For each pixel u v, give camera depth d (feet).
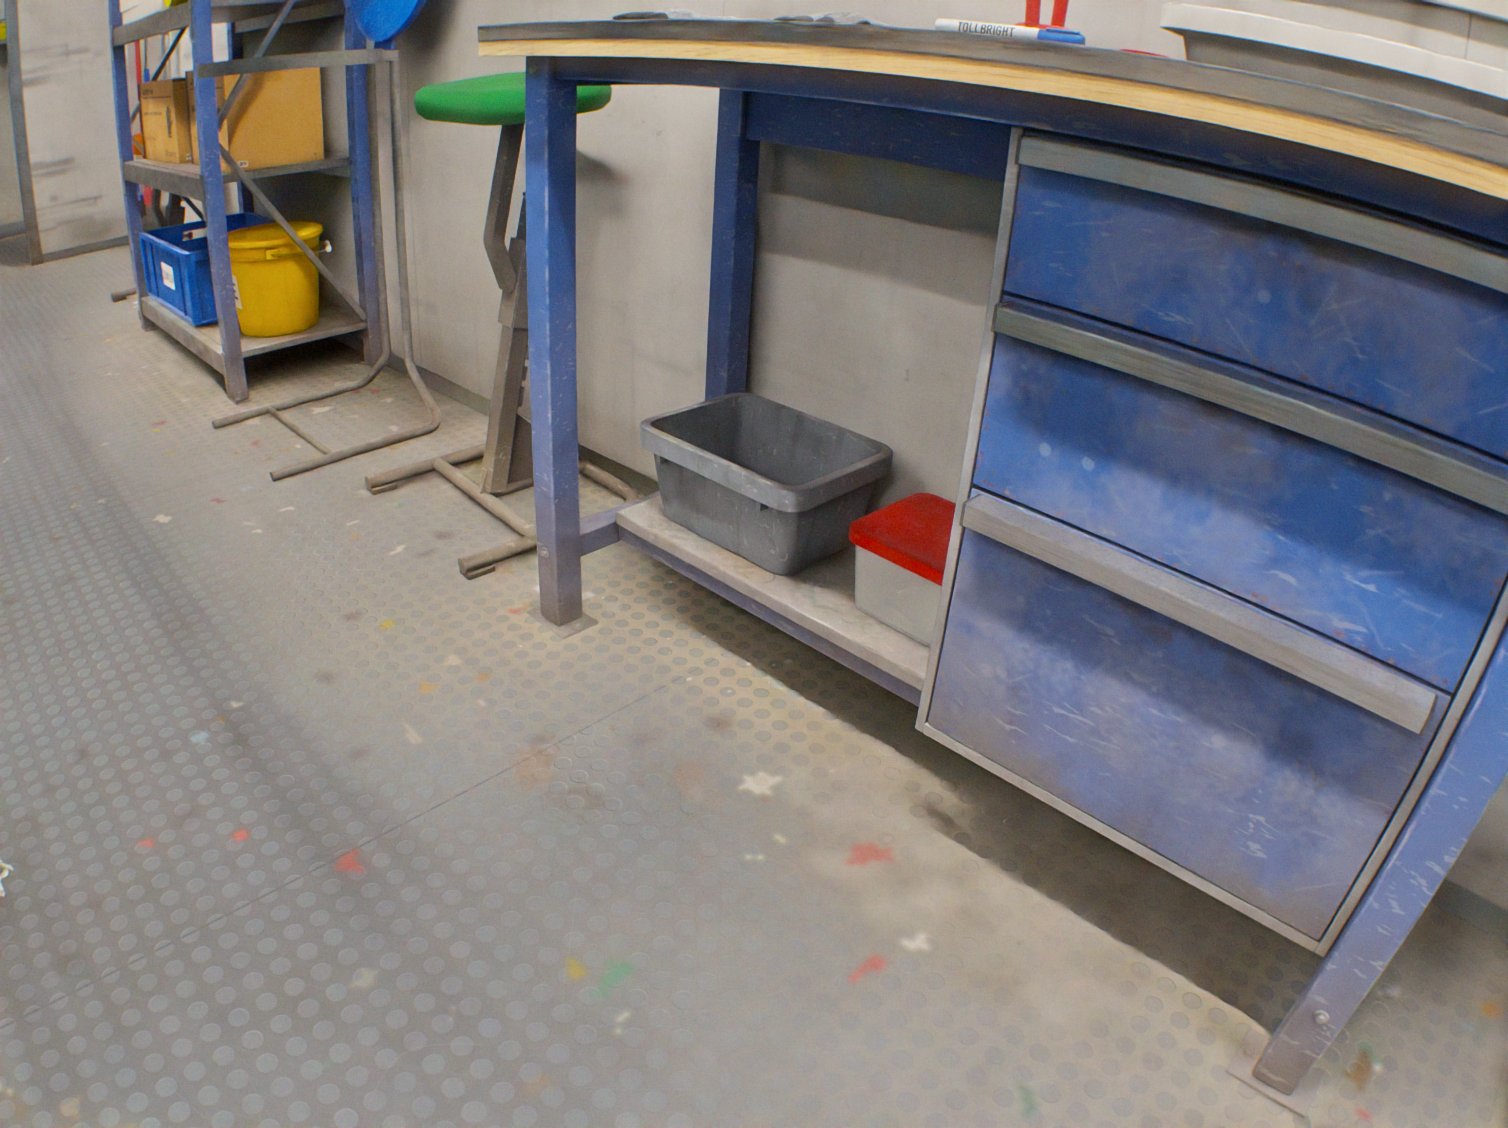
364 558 5.450
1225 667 2.564
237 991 2.880
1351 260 1.976
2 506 5.774
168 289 8.716
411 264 7.604
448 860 3.525
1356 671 2.215
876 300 4.558
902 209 4.275
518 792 3.886
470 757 4.048
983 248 4.058
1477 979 3.044
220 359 7.537
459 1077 2.725
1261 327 2.196
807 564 4.478
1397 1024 2.908
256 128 6.941
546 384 4.292
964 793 4.032
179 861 3.343
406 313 7.036
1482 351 1.820
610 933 3.291
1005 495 2.921
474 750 4.089
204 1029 2.726
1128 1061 2.868
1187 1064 2.844
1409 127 1.583
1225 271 2.213
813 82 2.818
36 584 4.949
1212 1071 2.813
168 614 4.800
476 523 5.899
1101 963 3.239
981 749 3.318
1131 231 2.354
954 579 3.185
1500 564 1.927
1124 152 2.286
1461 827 2.075
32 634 4.518
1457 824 2.082
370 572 5.318
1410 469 1.953
